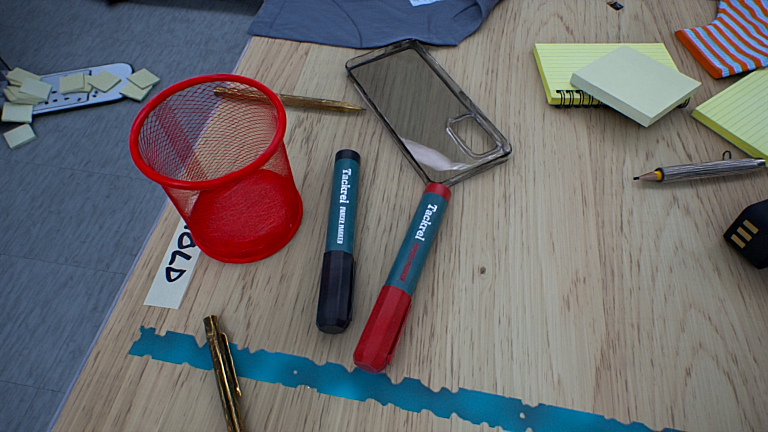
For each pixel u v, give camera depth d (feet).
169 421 0.914
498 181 1.237
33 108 5.217
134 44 5.916
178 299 1.052
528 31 1.584
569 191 1.219
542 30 1.587
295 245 1.129
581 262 1.107
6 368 3.721
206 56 5.793
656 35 1.574
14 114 5.053
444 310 1.040
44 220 4.479
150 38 5.982
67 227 4.437
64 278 4.149
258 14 1.620
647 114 1.234
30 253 4.284
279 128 0.904
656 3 1.673
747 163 1.223
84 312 3.977
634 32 1.582
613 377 0.962
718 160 1.278
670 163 1.272
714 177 1.246
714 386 0.953
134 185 4.709
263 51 1.523
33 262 4.234
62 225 4.449
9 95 5.069
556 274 1.089
